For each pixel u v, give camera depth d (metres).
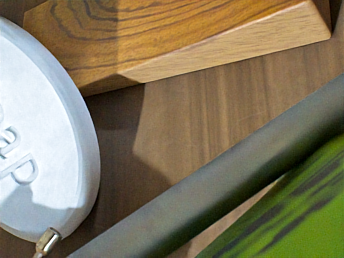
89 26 0.278
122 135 0.263
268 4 0.223
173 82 0.260
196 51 0.243
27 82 0.239
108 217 0.253
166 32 0.249
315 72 0.233
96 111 0.273
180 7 0.248
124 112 0.266
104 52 0.267
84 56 0.274
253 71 0.245
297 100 0.233
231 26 0.230
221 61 0.249
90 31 0.277
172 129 0.253
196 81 0.256
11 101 0.240
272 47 0.240
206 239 0.231
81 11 0.284
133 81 0.265
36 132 0.240
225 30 0.231
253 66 0.246
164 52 0.246
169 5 0.252
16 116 0.241
